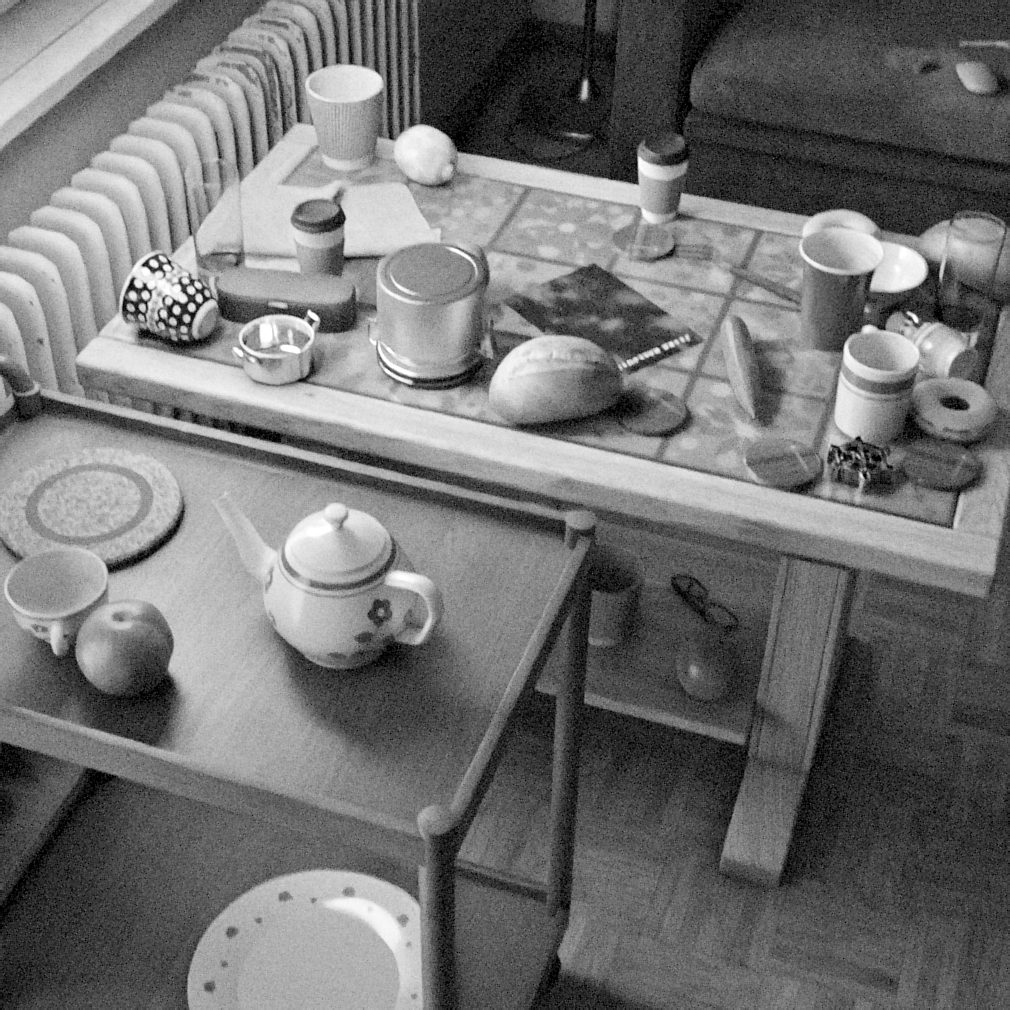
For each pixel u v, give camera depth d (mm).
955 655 2524
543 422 1845
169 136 2249
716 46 3116
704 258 2120
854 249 1960
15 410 1761
